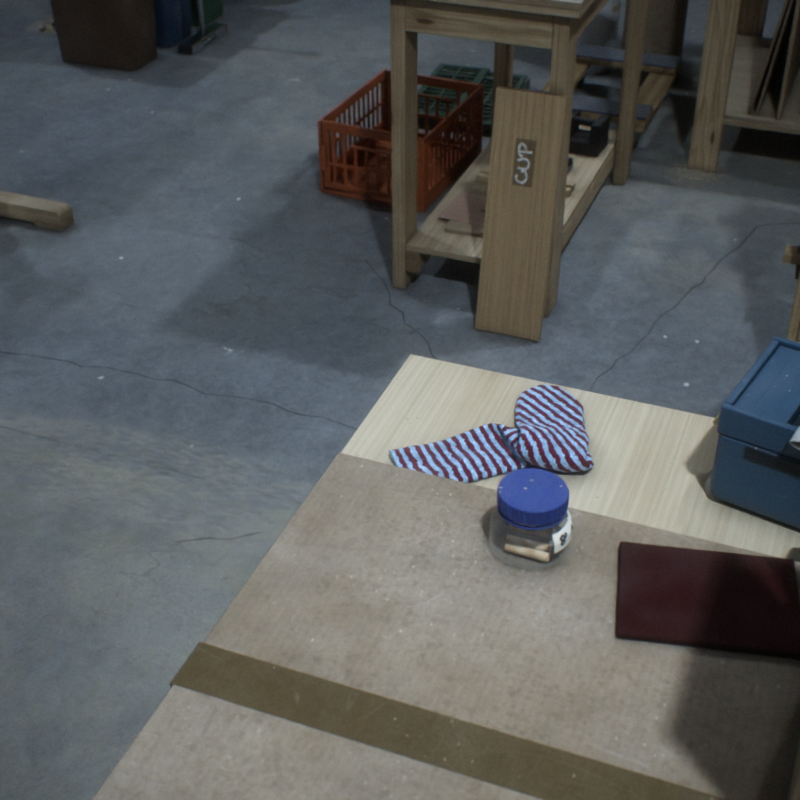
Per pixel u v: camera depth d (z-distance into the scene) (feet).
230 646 3.415
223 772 3.075
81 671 7.700
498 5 9.594
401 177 10.813
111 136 14.261
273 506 8.961
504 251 10.489
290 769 3.081
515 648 3.402
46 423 9.791
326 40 16.785
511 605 3.535
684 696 3.262
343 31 17.069
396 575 3.637
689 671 3.331
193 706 3.244
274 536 8.700
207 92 15.317
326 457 9.419
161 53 16.423
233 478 9.222
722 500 4.491
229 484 9.166
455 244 11.155
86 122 14.591
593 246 12.075
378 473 4.022
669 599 3.518
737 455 4.317
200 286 11.500
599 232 12.307
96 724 7.364
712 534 4.343
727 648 3.381
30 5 18.045
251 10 17.806
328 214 12.656
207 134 14.290
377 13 17.667
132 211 12.736
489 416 4.914
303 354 10.567
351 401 10.007
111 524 8.813
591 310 11.116
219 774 3.070
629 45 12.345
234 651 3.400
